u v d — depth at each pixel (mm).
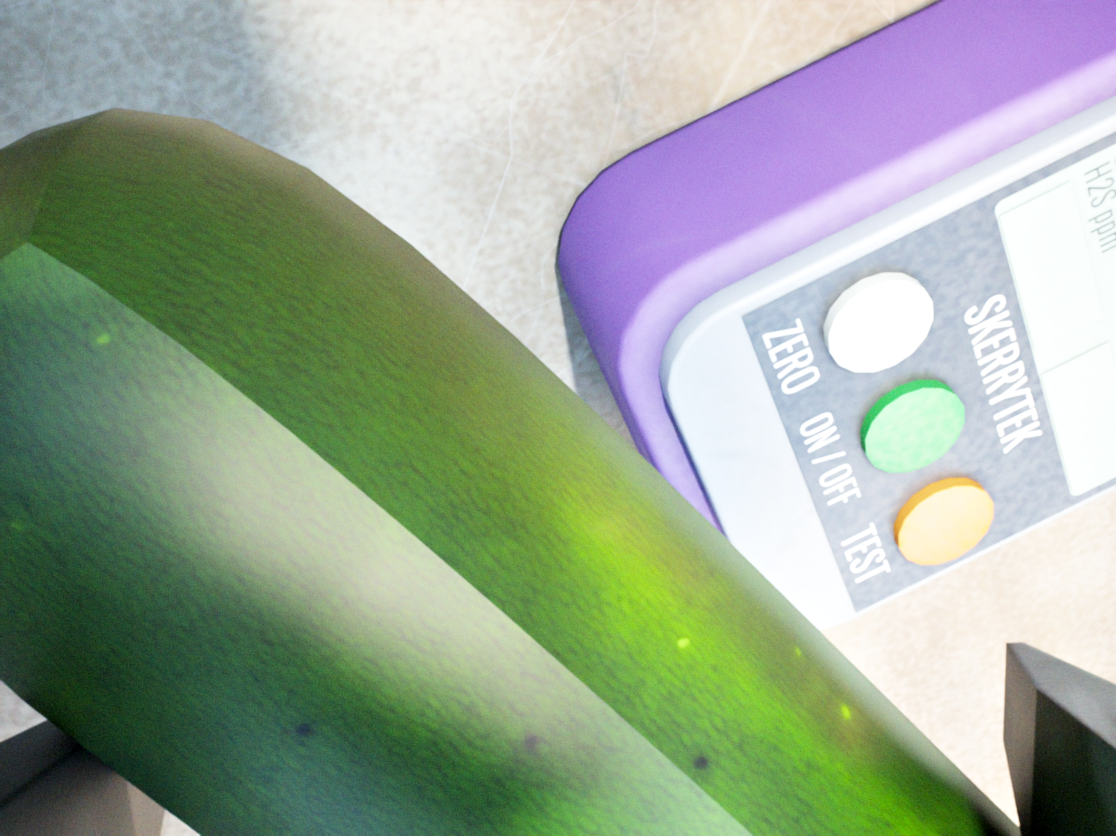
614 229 316
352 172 314
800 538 335
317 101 305
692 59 319
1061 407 334
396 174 316
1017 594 412
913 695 420
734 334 306
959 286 313
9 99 291
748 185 311
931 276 310
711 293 306
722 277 305
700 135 321
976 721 431
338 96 306
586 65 315
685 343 305
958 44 316
